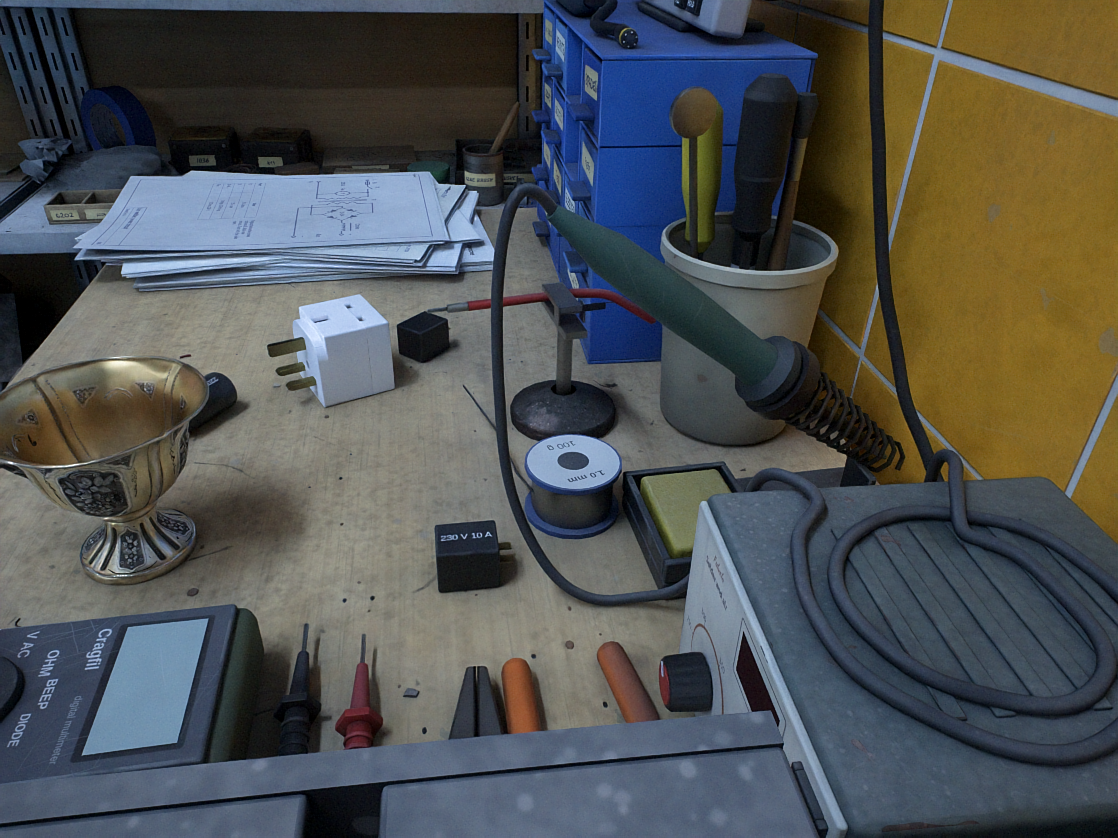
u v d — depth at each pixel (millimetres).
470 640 376
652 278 337
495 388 350
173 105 1400
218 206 790
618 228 544
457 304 499
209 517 445
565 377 517
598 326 581
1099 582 272
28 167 1200
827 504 306
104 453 416
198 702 302
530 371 587
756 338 369
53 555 418
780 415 380
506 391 563
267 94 1411
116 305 663
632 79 496
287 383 536
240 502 456
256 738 331
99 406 412
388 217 776
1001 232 447
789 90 428
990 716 229
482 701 334
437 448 504
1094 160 383
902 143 534
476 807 59
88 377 409
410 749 63
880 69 374
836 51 610
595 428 512
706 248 501
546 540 435
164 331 627
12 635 327
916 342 531
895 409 560
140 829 57
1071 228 399
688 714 345
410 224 761
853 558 280
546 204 319
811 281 449
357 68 1410
